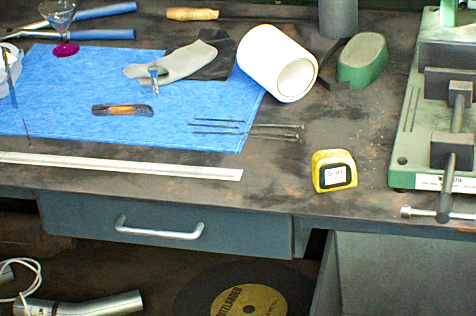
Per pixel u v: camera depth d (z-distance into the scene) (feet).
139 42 7.456
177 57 7.187
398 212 5.756
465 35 6.903
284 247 6.084
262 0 7.809
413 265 7.979
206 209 6.060
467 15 7.118
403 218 5.712
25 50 7.490
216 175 6.134
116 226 6.149
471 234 5.772
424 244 7.862
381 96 6.688
